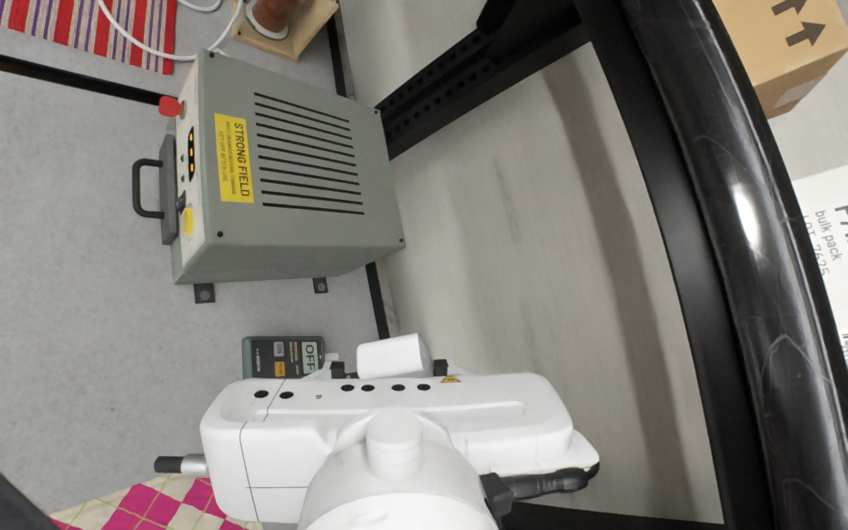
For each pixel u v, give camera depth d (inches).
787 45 6.13
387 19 33.46
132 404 13.59
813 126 14.24
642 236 19.95
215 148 12.69
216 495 5.79
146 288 15.19
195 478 14.59
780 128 15.13
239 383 7.66
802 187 5.53
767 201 3.89
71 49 14.38
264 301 19.82
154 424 14.02
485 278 27.29
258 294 19.64
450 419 6.98
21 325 11.34
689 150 4.60
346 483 4.19
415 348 9.20
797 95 7.87
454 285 29.20
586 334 22.37
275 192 14.37
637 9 4.80
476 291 27.85
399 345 9.35
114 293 14.10
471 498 4.25
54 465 11.04
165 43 18.00
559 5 15.93
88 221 13.86
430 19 29.80
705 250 6.23
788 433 3.77
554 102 23.05
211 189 12.26
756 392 4.16
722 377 6.06
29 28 13.05
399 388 7.97
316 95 17.40
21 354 11.14
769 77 6.42
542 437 6.25
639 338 20.19
